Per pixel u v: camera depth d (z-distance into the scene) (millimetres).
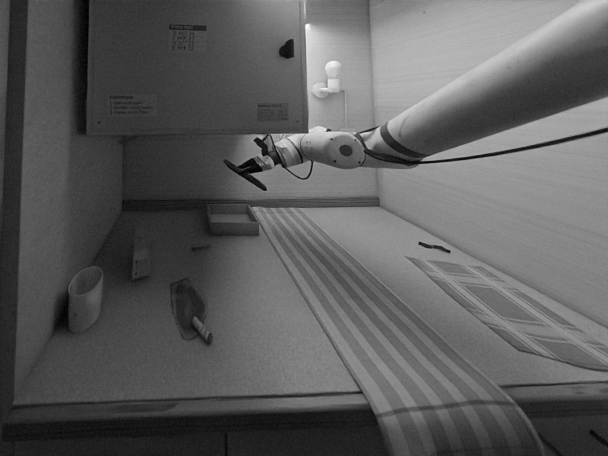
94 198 560
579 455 309
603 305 391
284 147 607
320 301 432
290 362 334
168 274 505
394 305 423
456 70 600
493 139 529
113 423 275
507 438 266
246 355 343
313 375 318
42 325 354
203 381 311
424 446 261
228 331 379
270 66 456
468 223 576
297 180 836
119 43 450
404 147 404
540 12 459
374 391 296
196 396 296
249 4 462
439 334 369
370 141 471
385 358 336
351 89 861
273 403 288
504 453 262
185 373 321
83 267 498
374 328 381
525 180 479
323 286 468
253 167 620
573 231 420
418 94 698
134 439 295
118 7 454
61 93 411
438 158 643
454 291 456
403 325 386
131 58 449
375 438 303
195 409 283
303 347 354
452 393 293
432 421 273
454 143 339
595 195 398
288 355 343
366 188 841
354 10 878
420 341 360
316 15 873
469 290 459
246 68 454
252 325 389
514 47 251
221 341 363
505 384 307
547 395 295
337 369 325
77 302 377
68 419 275
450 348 348
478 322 393
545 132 453
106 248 596
